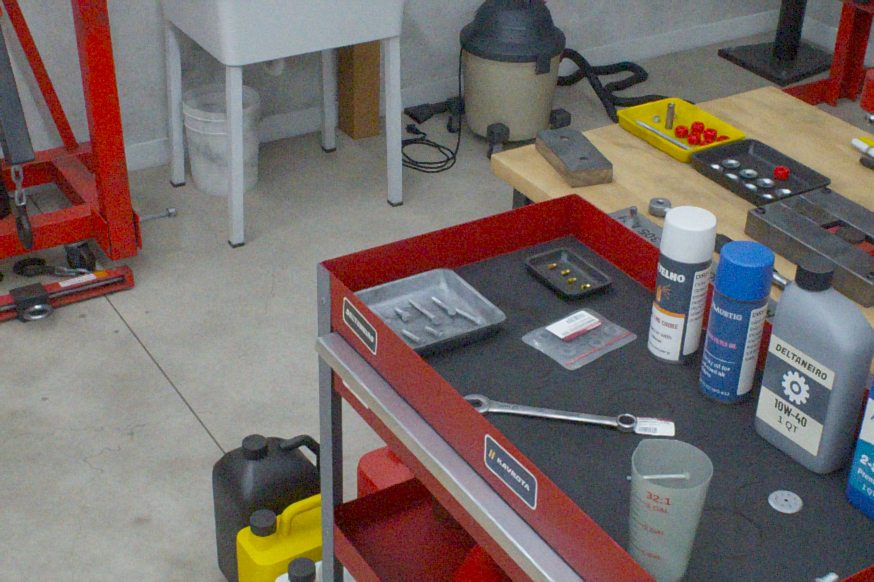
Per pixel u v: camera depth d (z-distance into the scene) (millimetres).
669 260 1650
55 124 3661
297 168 4053
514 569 1518
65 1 3662
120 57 3823
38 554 2583
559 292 1846
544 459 1542
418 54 4370
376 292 1805
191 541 2626
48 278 3462
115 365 3135
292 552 2297
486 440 1501
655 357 1724
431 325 1774
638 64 4861
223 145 3789
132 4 3769
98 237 3406
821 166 2450
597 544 1353
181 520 2678
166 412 2984
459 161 4126
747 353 1607
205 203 3842
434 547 2014
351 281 1825
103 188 3297
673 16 4898
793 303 1486
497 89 4045
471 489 1521
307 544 2315
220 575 2548
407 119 4386
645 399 1649
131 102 3906
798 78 4751
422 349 1694
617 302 1843
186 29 3523
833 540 1437
